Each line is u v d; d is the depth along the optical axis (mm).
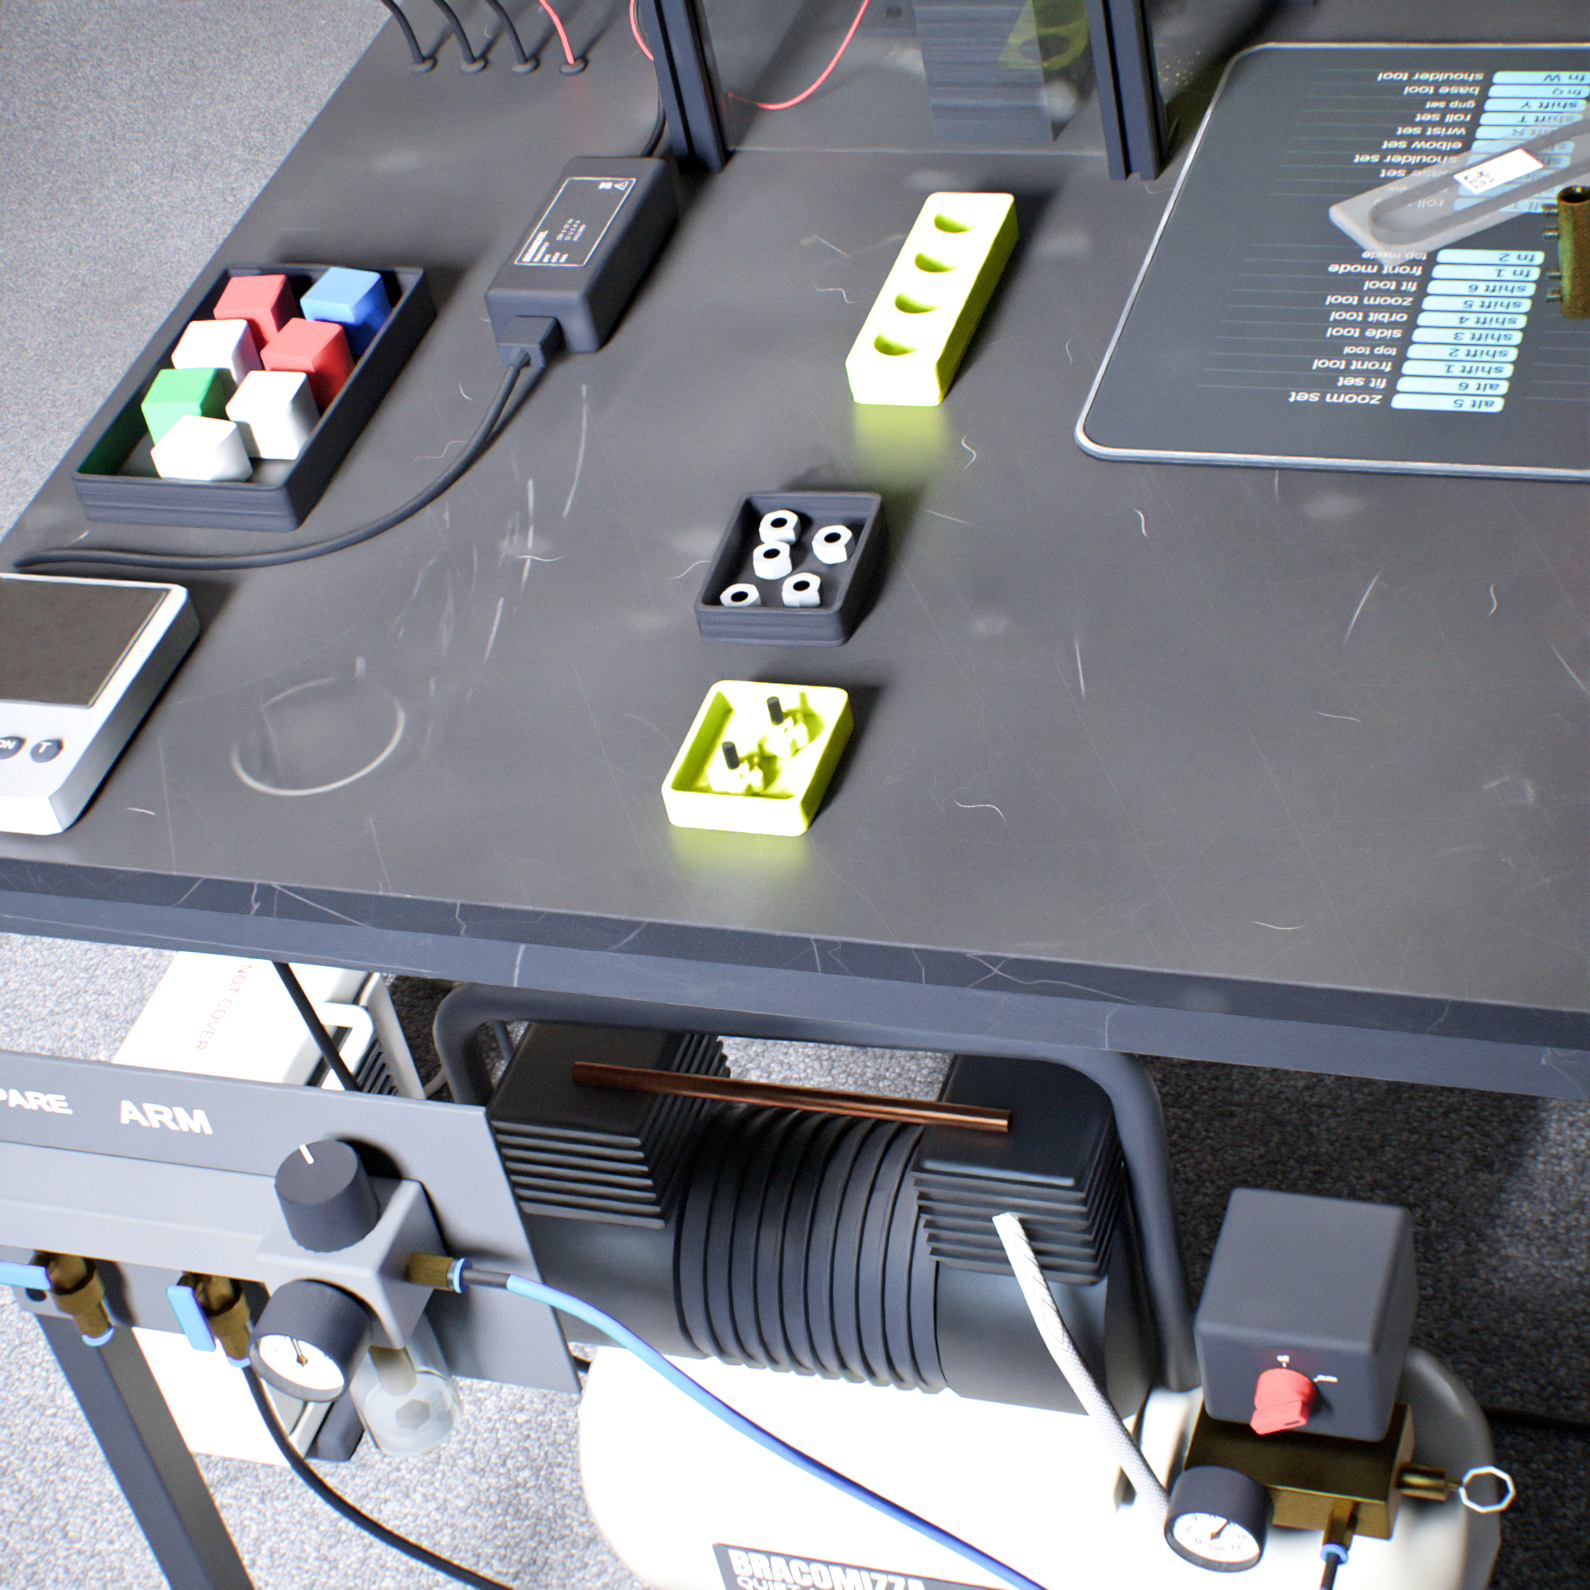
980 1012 1114
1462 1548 1544
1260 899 1087
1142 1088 1441
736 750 1157
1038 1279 1455
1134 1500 1558
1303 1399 1457
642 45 1556
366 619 1283
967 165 1446
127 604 1277
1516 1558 1769
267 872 1184
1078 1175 1437
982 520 1260
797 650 1223
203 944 1217
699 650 1233
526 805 1186
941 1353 1518
